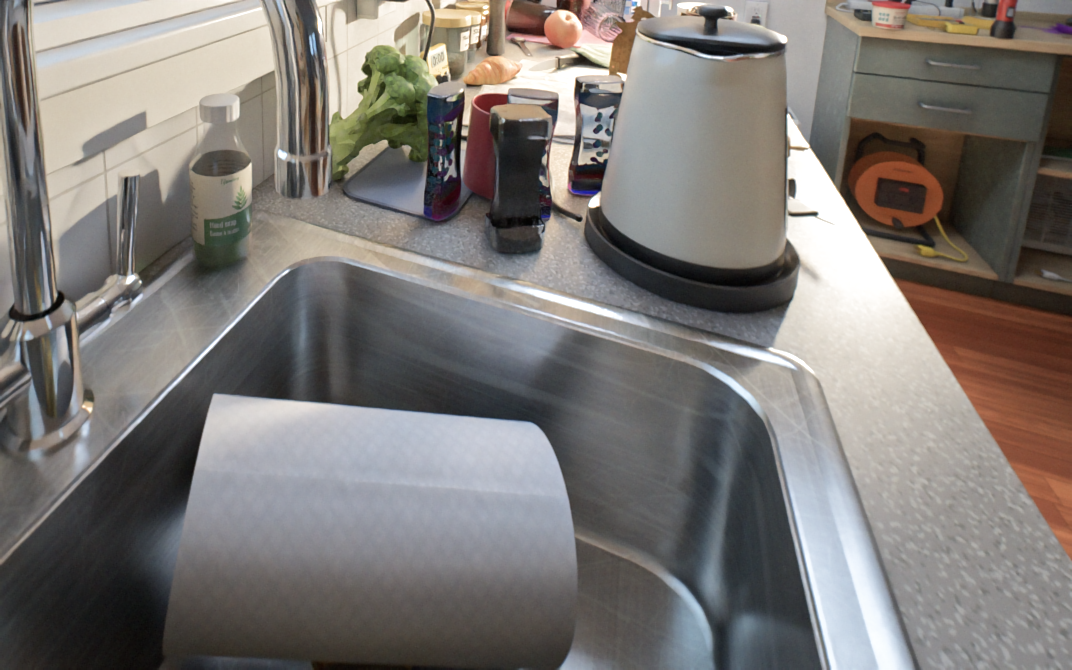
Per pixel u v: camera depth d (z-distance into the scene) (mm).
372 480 360
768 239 495
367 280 539
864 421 387
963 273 1914
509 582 342
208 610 320
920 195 1981
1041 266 1887
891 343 456
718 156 485
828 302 501
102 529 355
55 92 403
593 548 467
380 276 533
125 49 454
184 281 512
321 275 550
